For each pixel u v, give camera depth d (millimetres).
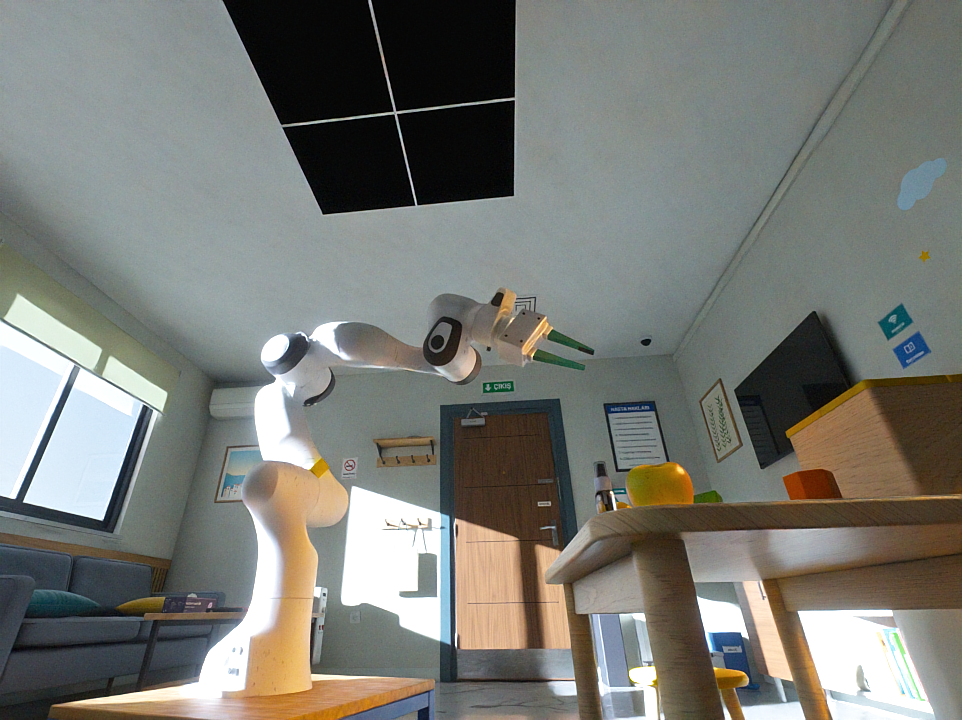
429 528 3909
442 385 4550
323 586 3784
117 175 2581
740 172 2612
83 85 2145
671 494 487
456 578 3701
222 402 4510
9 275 2761
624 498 3756
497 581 3656
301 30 1923
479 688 3033
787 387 2635
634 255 3208
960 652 930
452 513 3947
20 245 2899
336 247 3104
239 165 2533
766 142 2447
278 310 3733
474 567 3724
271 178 2611
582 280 3442
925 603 628
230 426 4599
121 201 2742
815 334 2379
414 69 2065
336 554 3893
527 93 2202
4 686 1917
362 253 3158
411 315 3816
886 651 1777
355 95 2165
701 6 1894
